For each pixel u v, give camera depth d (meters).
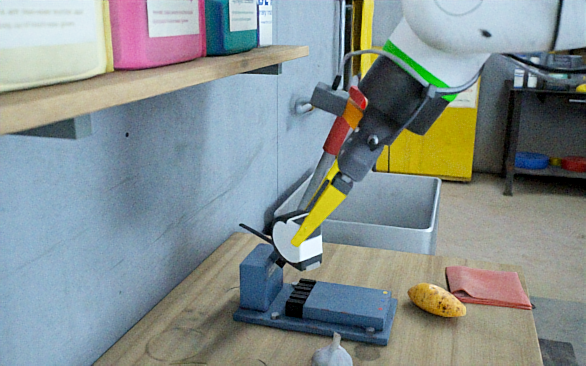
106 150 0.857
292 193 1.860
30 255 0.720
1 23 0.447
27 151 0.700
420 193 1.949
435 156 4.849
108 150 0.862
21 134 0.544
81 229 0.815
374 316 0.930
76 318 0.821
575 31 0.456
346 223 1.506
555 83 4.268
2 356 0.689
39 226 0.732
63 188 0.770
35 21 0.480
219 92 1.237
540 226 3.931
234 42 0.890
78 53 0.536
